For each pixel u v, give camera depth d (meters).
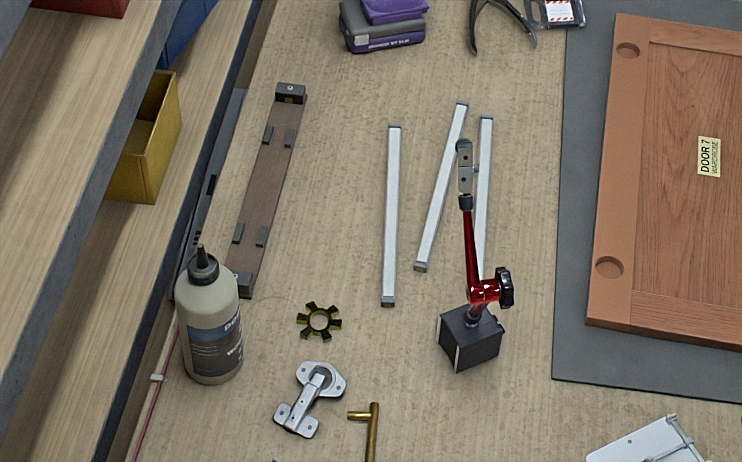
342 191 1.617
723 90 1.759
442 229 1.586
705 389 1.448
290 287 1.511
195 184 1.619
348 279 1.524
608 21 1.863
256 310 1.486
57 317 1.440
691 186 1.635
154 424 1.380
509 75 1.780
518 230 1.592
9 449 1.330
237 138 1.666
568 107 1.738
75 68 1.264
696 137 1.695
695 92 1.753
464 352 1.417
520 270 1.550
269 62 1.766
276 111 1.696
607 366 1.460
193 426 1.381
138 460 1.351
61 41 1.289
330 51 1.789
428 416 1.406
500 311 1.507
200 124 1.652
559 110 1.740
